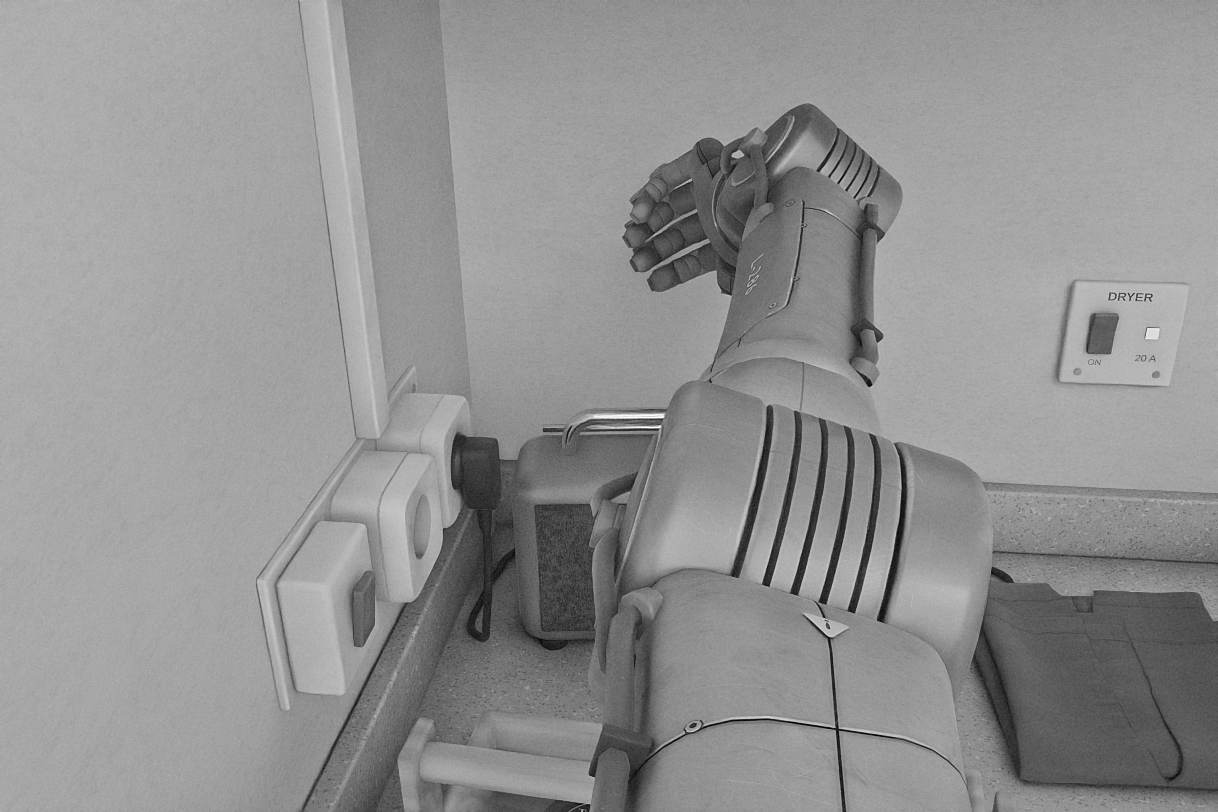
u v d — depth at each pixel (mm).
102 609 460
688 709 240
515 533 848
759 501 314
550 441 868
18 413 403
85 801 453
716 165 715
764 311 487
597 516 353
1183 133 851
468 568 960
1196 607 914
